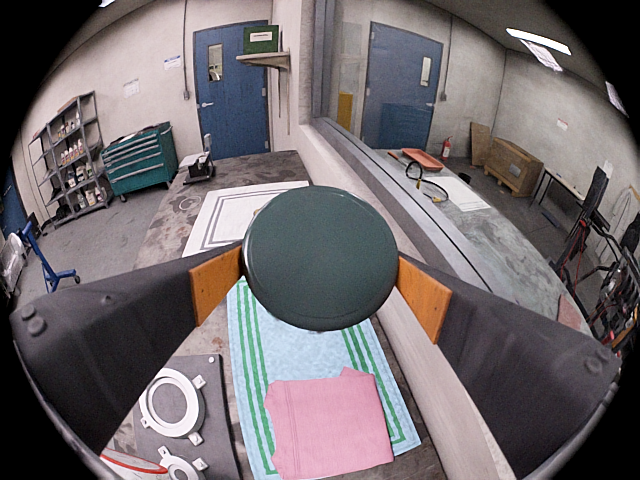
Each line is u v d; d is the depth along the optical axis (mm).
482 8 1215
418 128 3494
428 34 2261
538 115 2449
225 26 1711
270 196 794
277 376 359
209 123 2601
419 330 319
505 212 2598
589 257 1926
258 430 278
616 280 585
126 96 1776
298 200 91
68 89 964
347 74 2641
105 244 1779
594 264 1796
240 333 416
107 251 1705
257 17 1754
